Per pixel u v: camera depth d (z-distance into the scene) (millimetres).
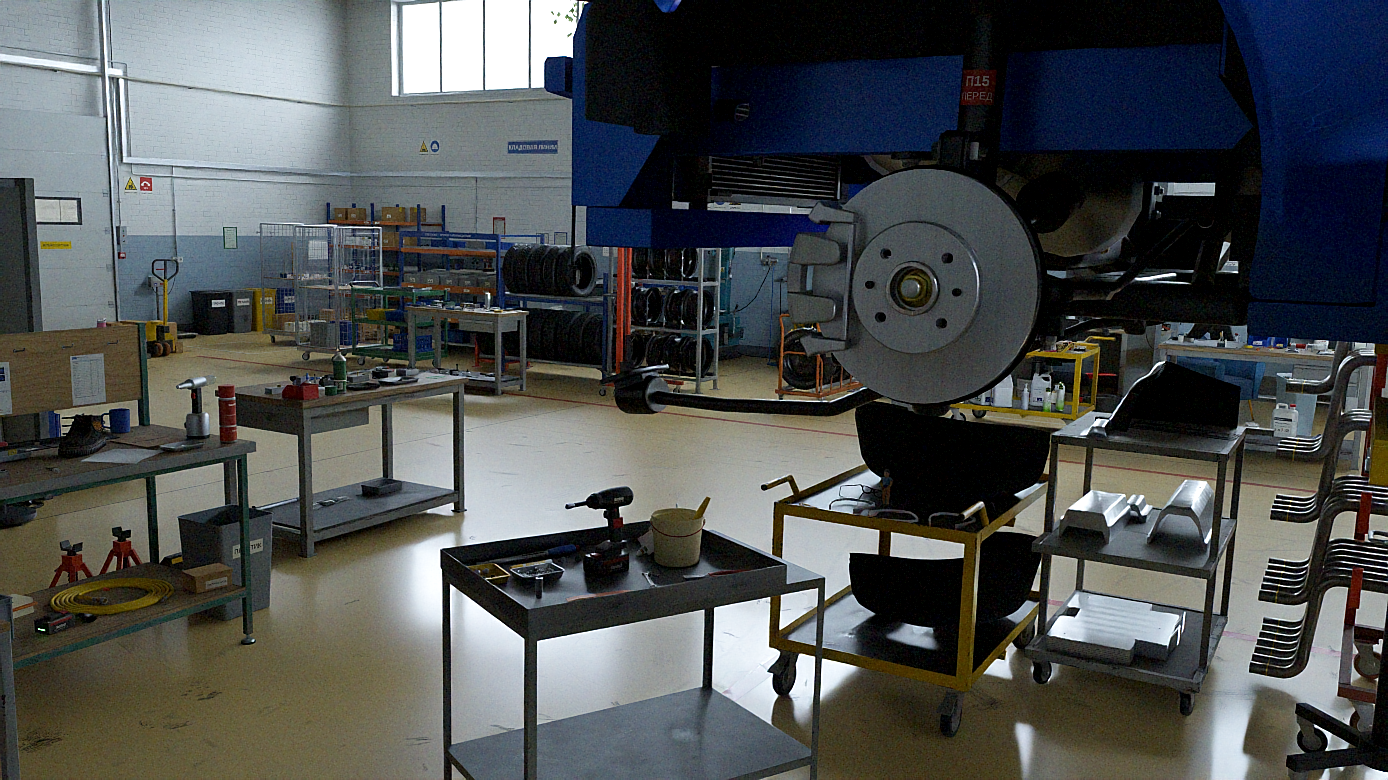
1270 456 9825
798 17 1572
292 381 6737
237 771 3852
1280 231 1012
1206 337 13269
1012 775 3963
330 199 19398
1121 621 4877
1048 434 4717
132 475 4433
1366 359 4435
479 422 10481
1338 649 5258
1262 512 7827
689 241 1827
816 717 3466
